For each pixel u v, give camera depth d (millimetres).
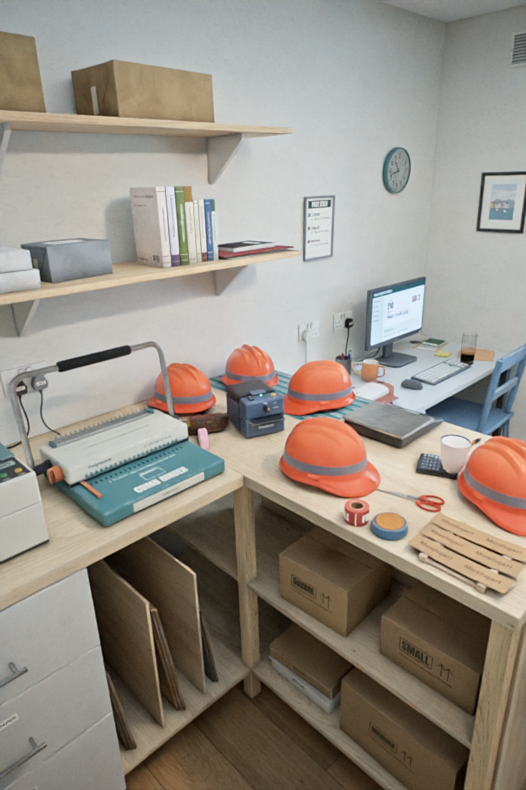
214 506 2101
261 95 2107
